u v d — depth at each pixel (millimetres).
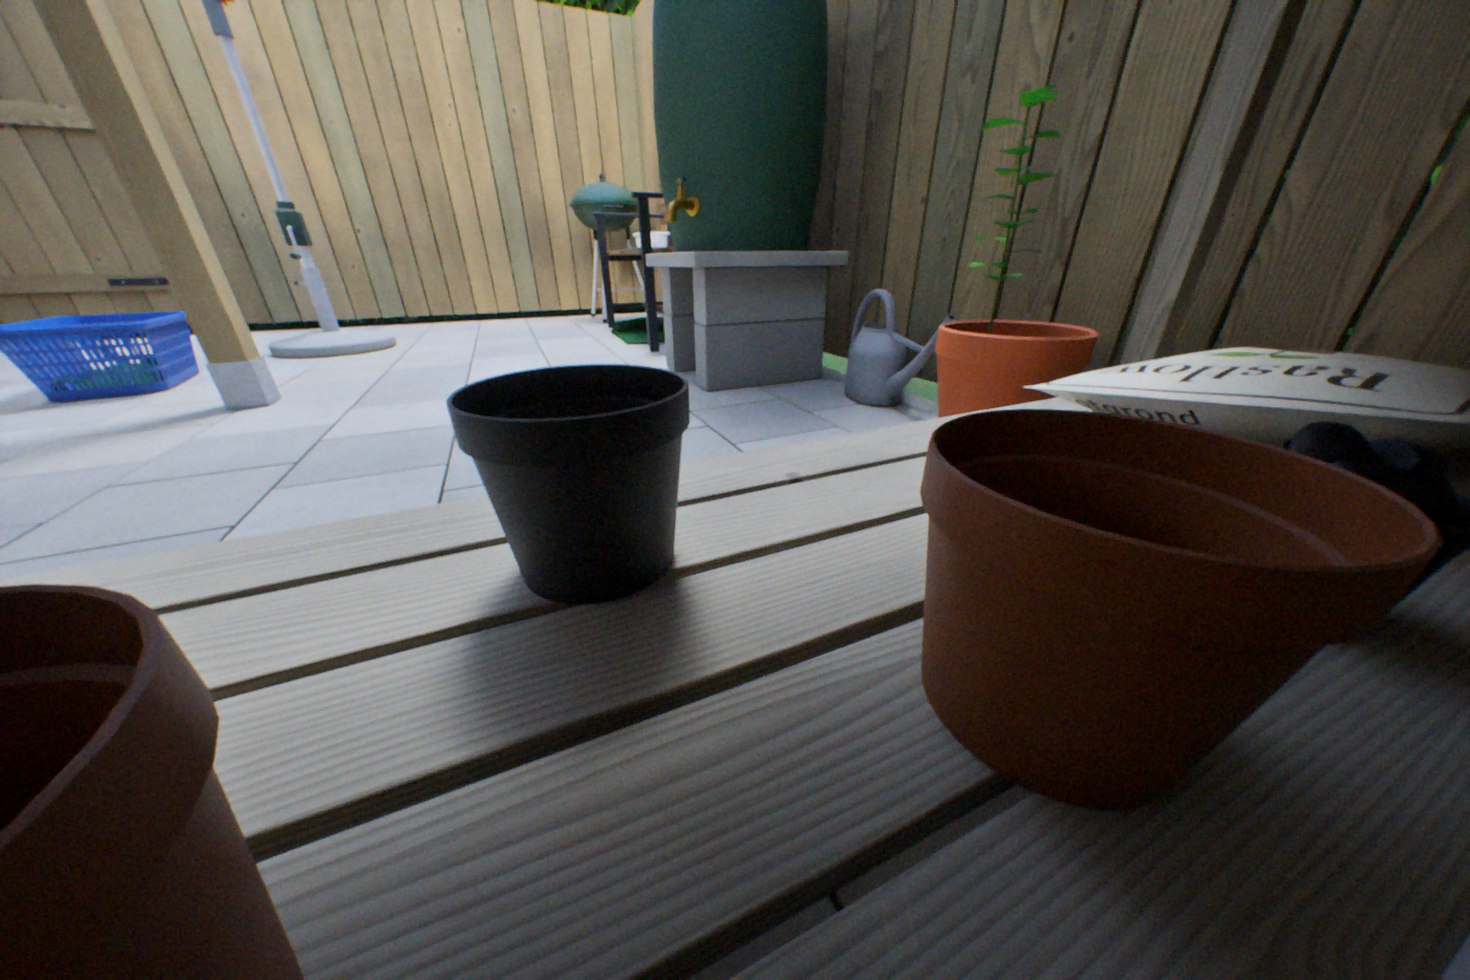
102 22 1068
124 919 74
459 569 311
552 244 3453
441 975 134
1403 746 194
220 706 216
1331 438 243
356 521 370
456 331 2944
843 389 1553
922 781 182
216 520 793
